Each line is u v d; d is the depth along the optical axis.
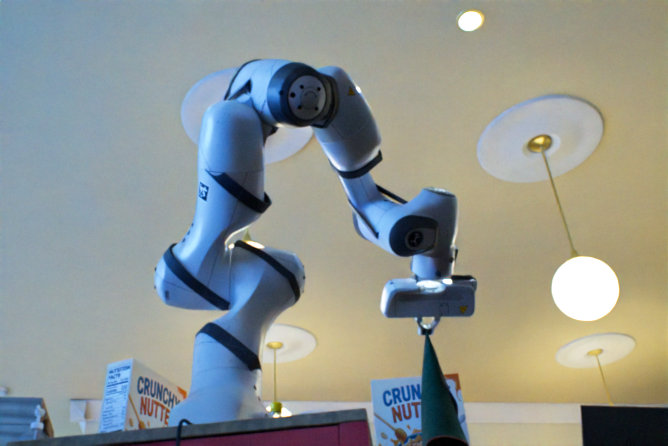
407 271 4.170
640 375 5.703
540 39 2.790
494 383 5.659
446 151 3.308
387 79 2.915
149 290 4.173
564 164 3.421
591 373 5.608
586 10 2.687
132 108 2.964
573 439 6.056
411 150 3.287
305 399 5.699
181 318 4.475
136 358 4.905
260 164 1.120
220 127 1.079
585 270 2.724
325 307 4.469
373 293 4.359
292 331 4.683
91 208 3.501
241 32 2.676
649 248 4.119
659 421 2.351
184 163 3.267
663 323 4.946
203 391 0.983
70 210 3.504
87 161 3.217
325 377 5.364
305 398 5.682
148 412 1.416
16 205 3.447
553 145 3.292
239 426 0.830
